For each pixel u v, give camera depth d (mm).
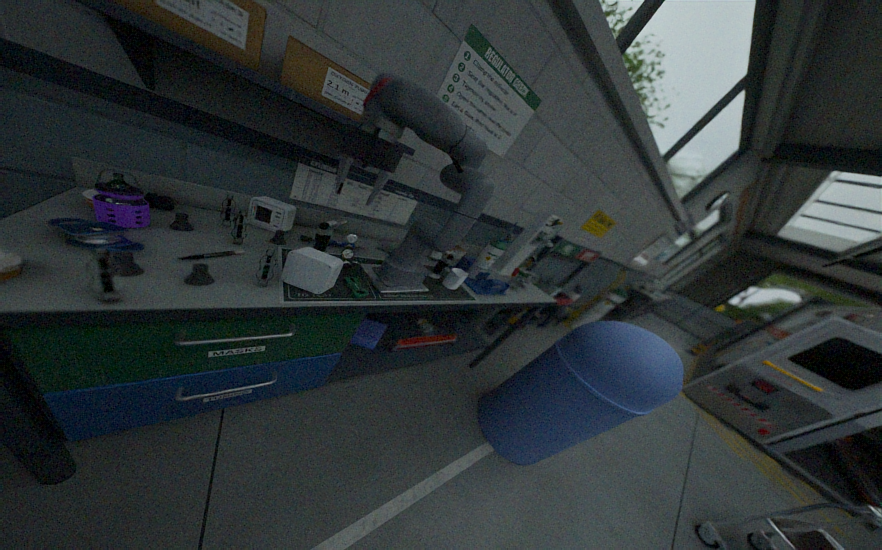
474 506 966
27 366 384
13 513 578
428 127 416
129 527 622
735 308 19513
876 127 1906
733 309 19634
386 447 1030
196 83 568
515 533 940
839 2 1315
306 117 699
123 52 498
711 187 2680
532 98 955
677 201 2320
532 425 1085
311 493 813
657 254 3607
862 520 1114
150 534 625
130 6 383
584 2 758
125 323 403
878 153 2114
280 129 694
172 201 648
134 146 596
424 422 1199
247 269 561
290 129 704
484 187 537
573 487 1206
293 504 774
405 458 1021
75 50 473
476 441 1219
